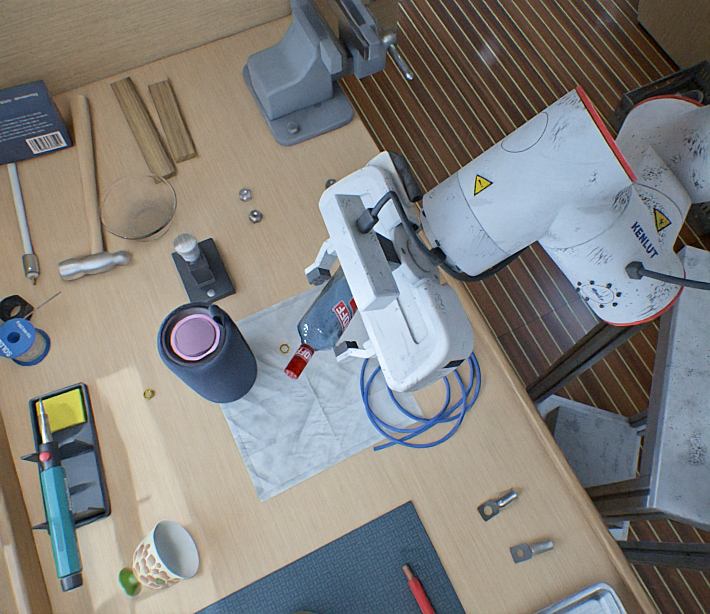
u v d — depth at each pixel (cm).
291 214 81.8
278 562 65.2
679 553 107.9
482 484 68.6
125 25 84.6
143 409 71.4
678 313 73.3
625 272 43.3
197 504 67.3
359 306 41.7
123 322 75.5
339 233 42.8
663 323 77.3
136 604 63.4
